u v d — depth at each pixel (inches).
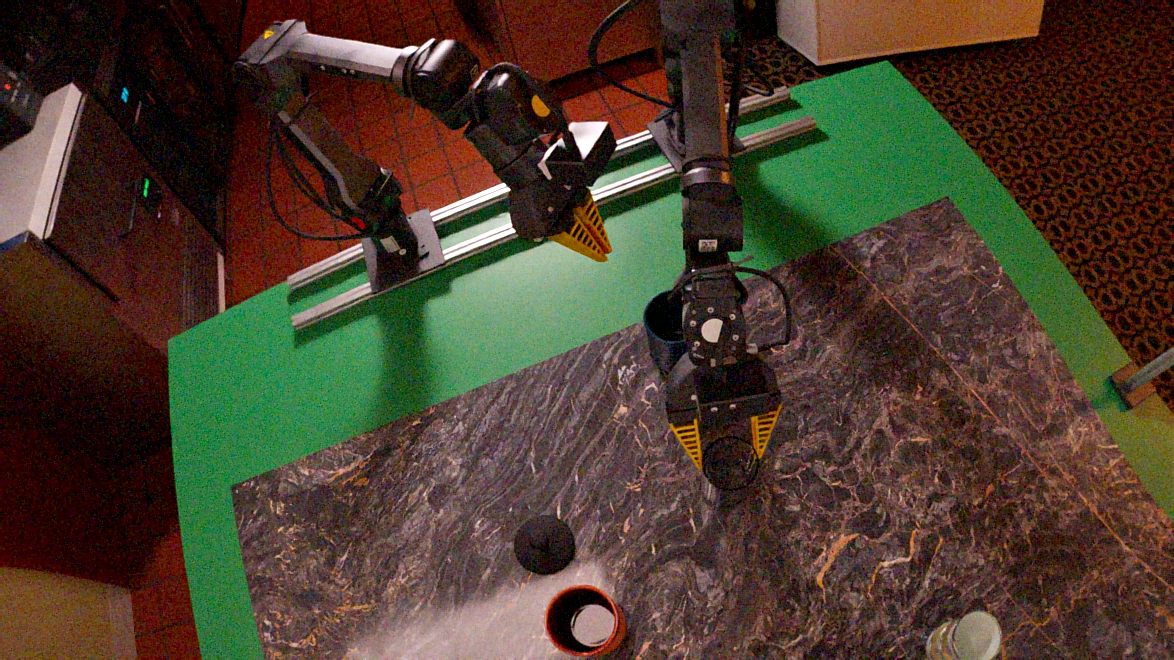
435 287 40.55
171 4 77.97
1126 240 69.58
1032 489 29.17
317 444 36.47
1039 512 28.50
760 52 93.46
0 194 45.40
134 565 66.94
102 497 67.66
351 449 35.96
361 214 35.19
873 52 84.76
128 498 71.65
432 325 39.24
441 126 94.21
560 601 27.59
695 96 25.03
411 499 34.11
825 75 89.55
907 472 31.03
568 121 90.80
